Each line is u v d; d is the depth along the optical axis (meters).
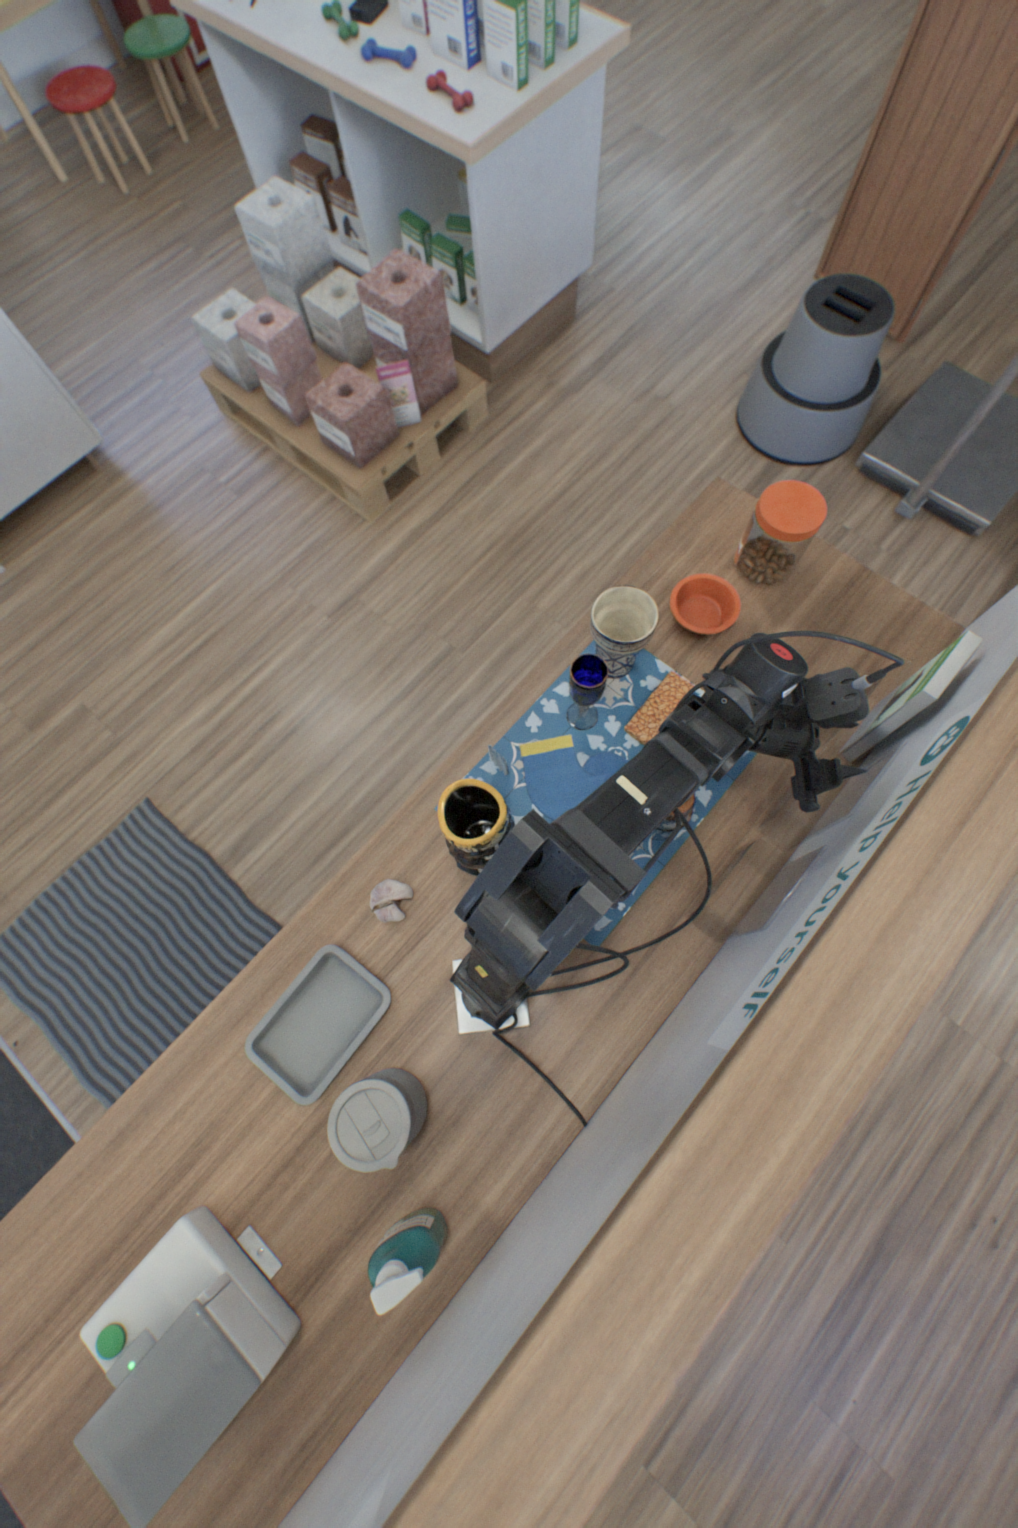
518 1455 0.392
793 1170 0.434
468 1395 0.472
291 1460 0.698
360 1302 0.741
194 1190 0.783
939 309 2.398
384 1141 0.691
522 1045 0.820
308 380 2.054
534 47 1.670
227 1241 0.749
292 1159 0.790
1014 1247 1.478
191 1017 1.699
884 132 2.012
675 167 2.707
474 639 2.032
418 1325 0.732
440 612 2.068
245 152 2.271
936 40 1.790
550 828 0.450
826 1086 0.449
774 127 2.765
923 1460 1.366
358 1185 0.778
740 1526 1.344
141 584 2.145
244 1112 0.808
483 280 1.976
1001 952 1.680
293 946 0.870
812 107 2.797
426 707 1.964
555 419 2.301
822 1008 0.465
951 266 2.465
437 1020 0.834
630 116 2.825
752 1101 0.448
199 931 1.770
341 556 2.151
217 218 2.715
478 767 0.939
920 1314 1.446
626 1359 0.405
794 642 0.986
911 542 2.084
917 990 0.467
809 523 0.898
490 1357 0.490
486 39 1.631
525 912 0.472
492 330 2.143
